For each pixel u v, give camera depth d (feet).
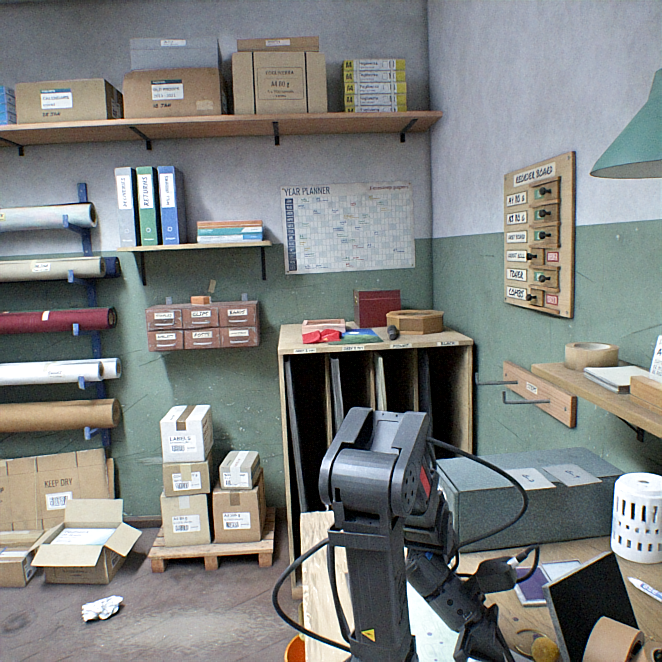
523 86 5.683
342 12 9.144
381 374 7.530
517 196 5.896
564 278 4.970
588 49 4.392
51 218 8.784
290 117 8.193
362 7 9.157
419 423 1.877
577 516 3.628
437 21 8.668
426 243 9.796
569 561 3.338
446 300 9.080
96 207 9.278
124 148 9.182
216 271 9.584
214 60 8.192
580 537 3.653
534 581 3.179
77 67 8.939
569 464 3.819
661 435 2.659
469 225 7.714
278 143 9.347
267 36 9.108
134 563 8.898
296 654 5.728
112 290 9.490
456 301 8.523
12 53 8.823
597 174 2.125
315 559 3.583
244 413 9.968
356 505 1.745
